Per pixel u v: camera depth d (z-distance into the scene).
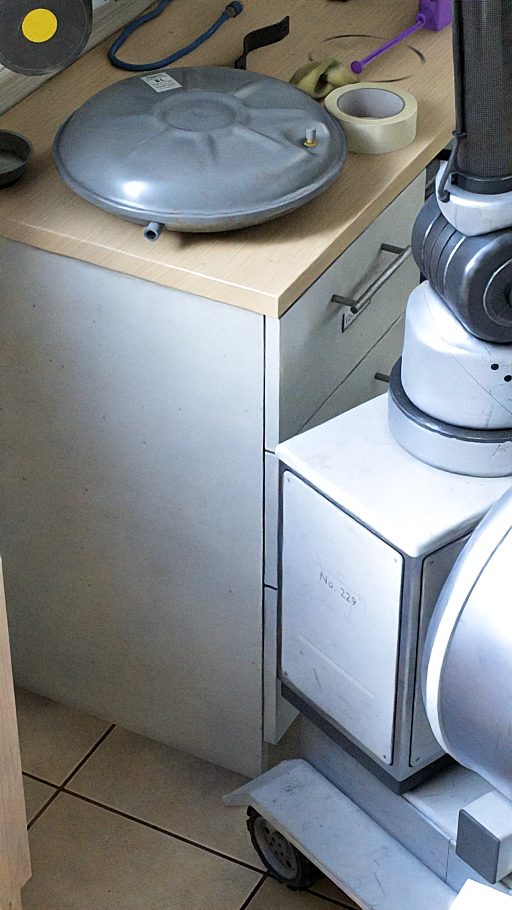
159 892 2.443
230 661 2.491
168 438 2.332
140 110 2.286
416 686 2.144
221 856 2.490
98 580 2.529
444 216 2.035
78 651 2.625
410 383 2.113
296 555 2.204
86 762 2.617
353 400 2.430
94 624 2.579
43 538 2.536
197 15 2.683
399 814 2.276
